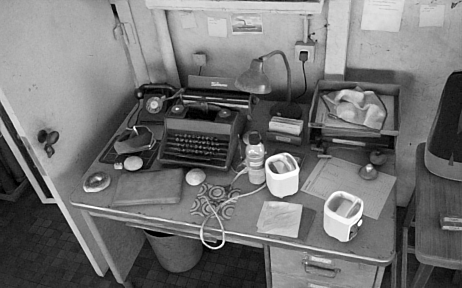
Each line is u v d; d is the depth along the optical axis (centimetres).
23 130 155.8
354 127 162.2
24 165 242.1
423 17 164.3
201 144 170.3
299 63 194.1
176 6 164.0
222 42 198.6
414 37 170.8
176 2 162.8
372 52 180.4
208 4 159.4
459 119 130.6
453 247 121.8
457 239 123.5
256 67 154.9
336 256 135.4
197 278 215.7
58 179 177.7
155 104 192.4
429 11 162.1
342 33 170.2
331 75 184.3
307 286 157.6
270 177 146.5
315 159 165.4
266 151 169.3
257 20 185.9
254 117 189.0
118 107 215.2
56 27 165.7
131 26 206.9
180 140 171.3
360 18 172.2
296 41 186.5
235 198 154.7
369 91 173.8
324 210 133.0
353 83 175.9
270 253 150.5
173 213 152.8
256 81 154.1
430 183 140.3
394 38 173.6
